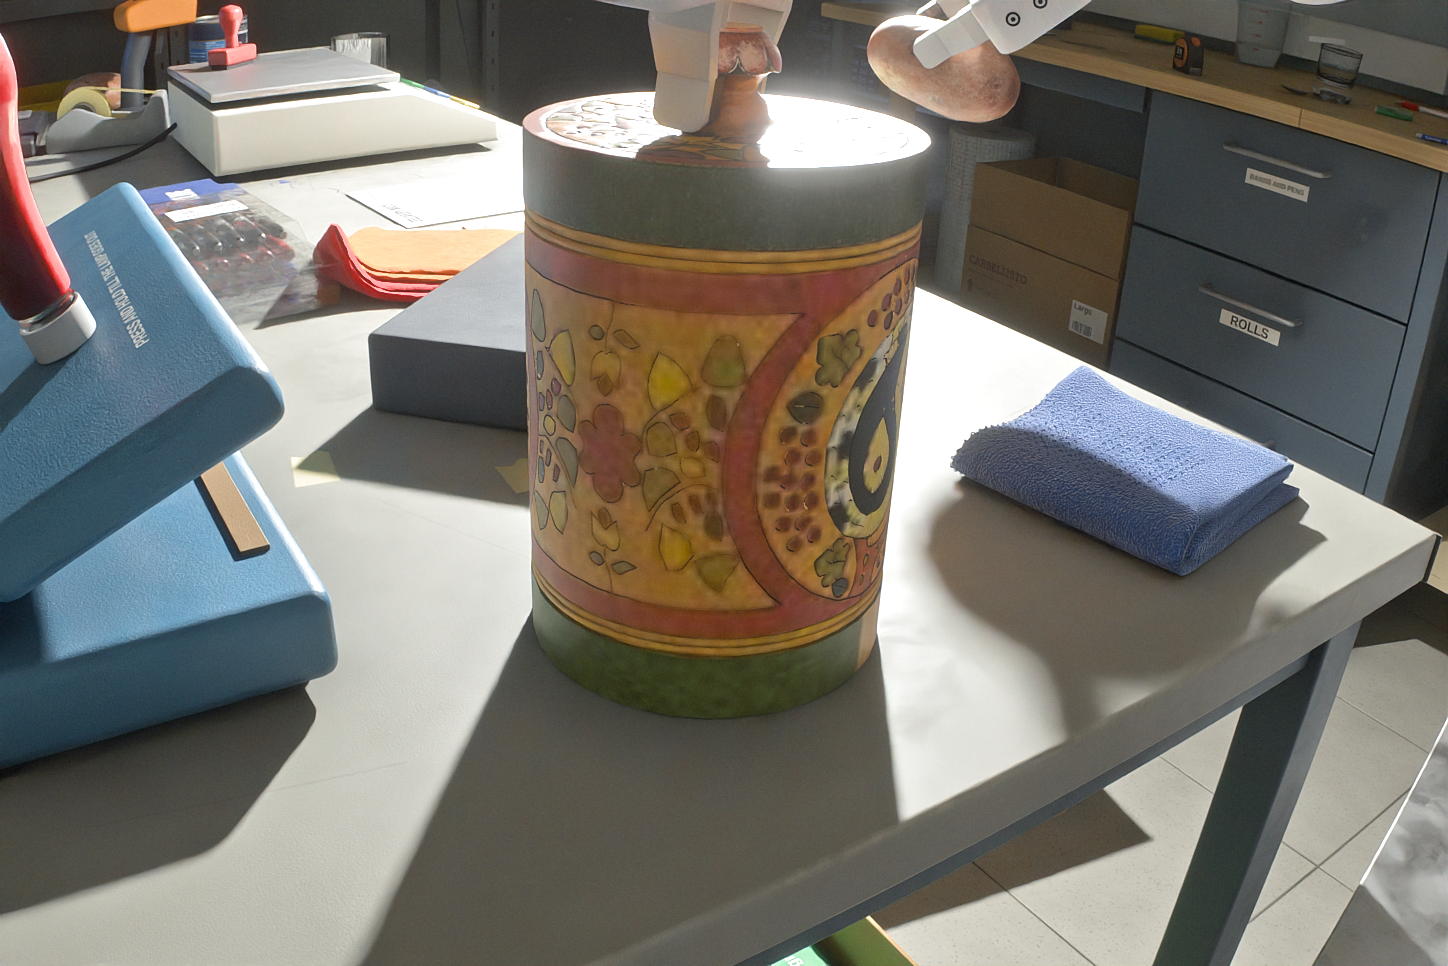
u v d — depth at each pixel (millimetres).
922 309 865
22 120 1384
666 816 393
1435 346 1911
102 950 318
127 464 363
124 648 383
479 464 612
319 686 442
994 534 575
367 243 895
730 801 402
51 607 397
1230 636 504
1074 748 441
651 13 359
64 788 377
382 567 520
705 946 360
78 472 360
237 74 1201
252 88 1111
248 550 437
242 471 498
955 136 2929
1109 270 2498
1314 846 1603
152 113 1309
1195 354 2189
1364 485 1944
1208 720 572
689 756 421
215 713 422
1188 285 2165
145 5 1391
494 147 1297
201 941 327
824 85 6870
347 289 850
